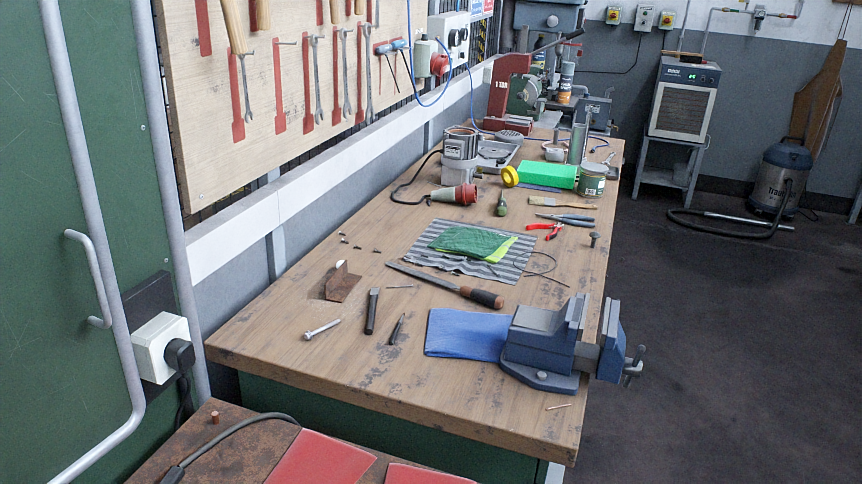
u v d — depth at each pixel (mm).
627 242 3603
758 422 2203
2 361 612
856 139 3977
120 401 780
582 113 4090
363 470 890
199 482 856
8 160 571
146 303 869
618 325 1030
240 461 898
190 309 982
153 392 920
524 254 1489
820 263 3467
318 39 1300
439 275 1374
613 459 2014
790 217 4029
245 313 1194
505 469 1027
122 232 820
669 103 3904
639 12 4051
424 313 1227
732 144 4281
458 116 2801
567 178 1900
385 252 1466
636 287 3106
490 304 1249
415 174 1886
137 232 848
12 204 585
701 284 3167
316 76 1323
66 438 710
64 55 590
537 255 1490
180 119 976
